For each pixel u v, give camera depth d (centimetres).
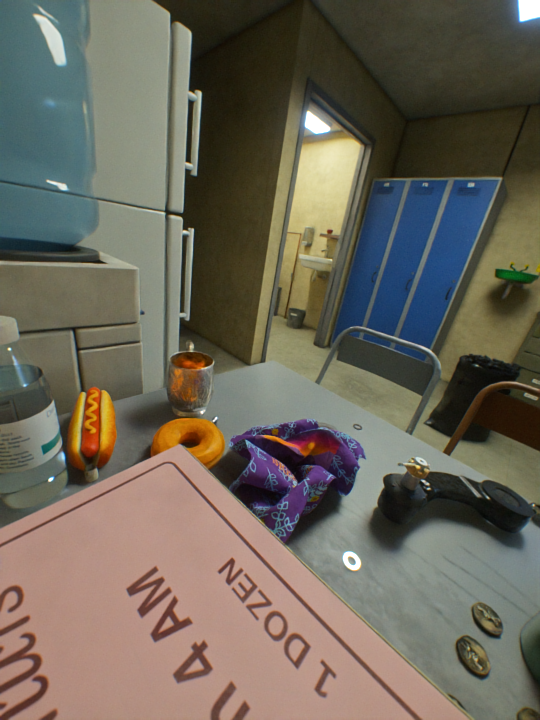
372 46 174.0
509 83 180.7
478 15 135.9
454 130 234.9
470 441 182.0
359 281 281.1
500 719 18.5
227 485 35.2
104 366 48.3
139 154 70.8
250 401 54.8
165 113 70.9
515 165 211.3
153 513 22.6
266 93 175.6
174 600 17.3
